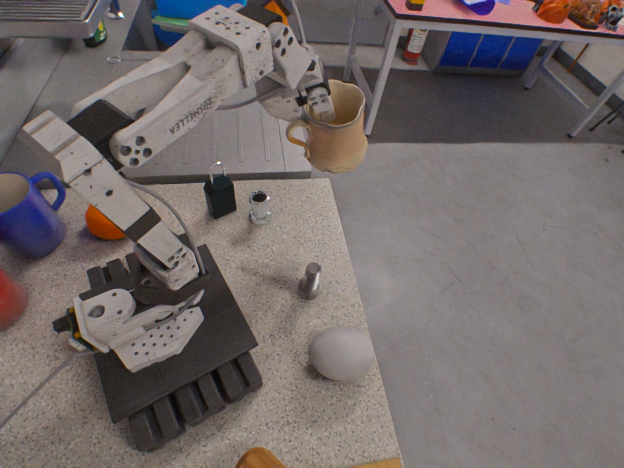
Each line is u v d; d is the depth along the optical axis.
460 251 1.669
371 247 1.620
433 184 1.942
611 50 2.751
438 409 1.217
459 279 1.569
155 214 0.231
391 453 0.365
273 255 0.499
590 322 1.510
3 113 0.554
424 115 2.366
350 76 2.570
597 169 2.235
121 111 0.194
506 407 1.247
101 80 0.712
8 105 0.567
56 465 0.323
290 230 0.530
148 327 0.353
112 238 0.466
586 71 2.980
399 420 1.180
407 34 2.896
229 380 0.353
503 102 2.618
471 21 1.611
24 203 0.393
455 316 1.451
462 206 1.862
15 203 0.451
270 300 0.456
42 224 0.426
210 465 0.339
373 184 1.883
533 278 1.622
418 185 1.922
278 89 0.299
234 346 0.369
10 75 0.575
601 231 1.877
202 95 0.209
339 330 0.383
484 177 2.036
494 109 2.536
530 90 2.801
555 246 1.766
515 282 1.596
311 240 0.524
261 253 0.499
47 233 0.438
